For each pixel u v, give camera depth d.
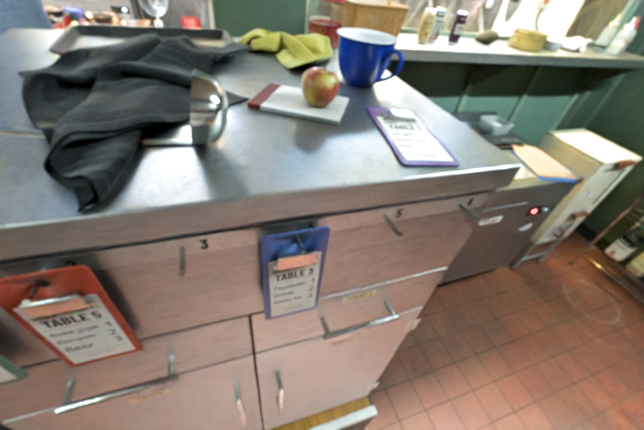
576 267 2.295
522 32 1.501
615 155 1.641
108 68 0.444
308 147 0.398
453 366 1.617
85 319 0.340
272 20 1.249
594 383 1.630
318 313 0.554
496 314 1.896
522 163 1.574
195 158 0.351
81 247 0.284
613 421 1.494
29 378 0.409
